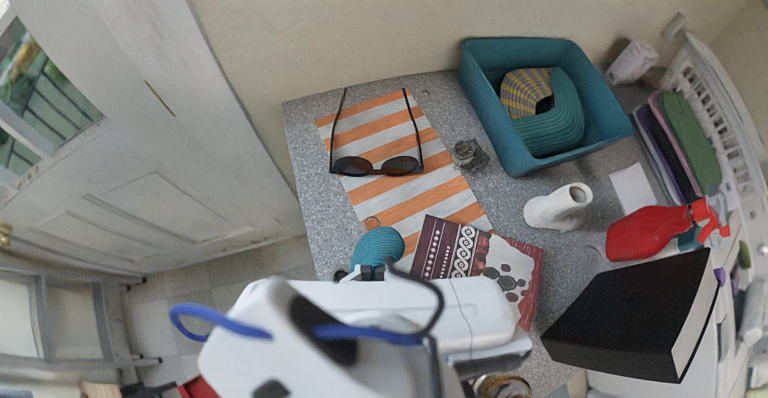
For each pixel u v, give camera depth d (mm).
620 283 312
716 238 322
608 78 592
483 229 412
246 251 1232
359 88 487
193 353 1020
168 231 798
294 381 80
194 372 985
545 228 425
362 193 415
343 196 415
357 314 154
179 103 345
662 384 579
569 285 393
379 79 501
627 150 512
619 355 204
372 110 468
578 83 522
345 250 388
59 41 142
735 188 356
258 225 1013
